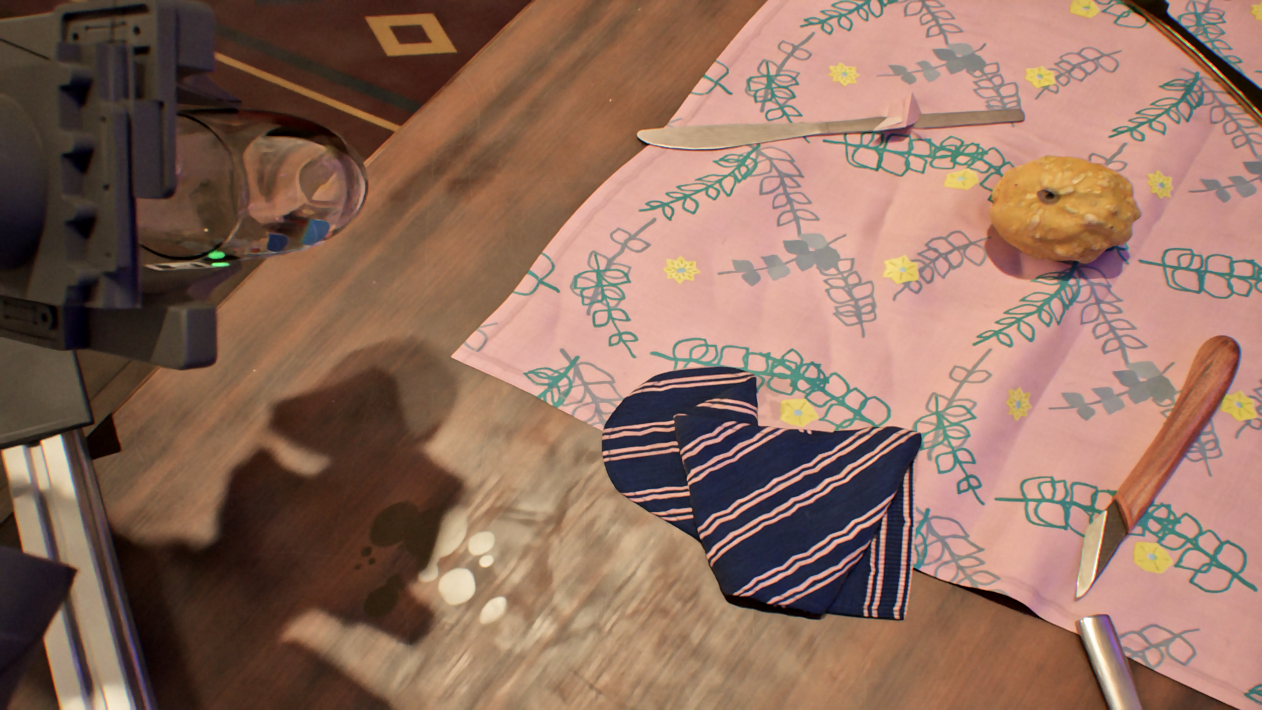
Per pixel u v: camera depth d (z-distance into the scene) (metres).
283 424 0.587
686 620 0.542
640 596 0.547
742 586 0.530
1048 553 0.541
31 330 0.356
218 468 0.577
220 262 0.419
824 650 0.535
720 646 0.536
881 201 0.643
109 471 0.576
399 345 0.606
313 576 0.552
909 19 0.701
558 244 0.632
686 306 0.614
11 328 0.364
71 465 0.547
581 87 0.680
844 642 0.537
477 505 0.567
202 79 0.360
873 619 0.541
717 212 0.633
